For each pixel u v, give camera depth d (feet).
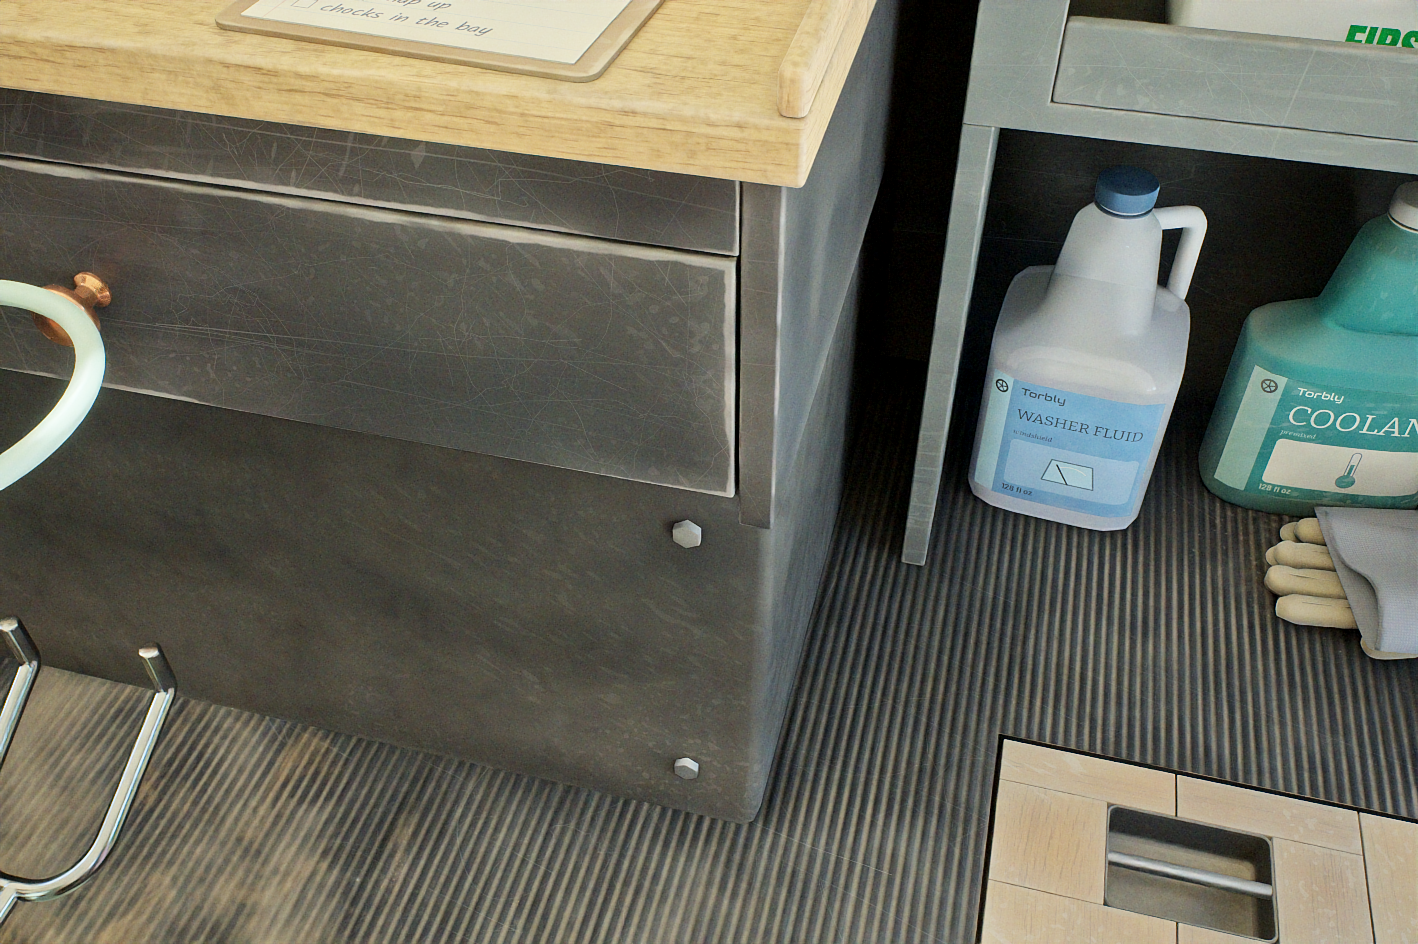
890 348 4.071
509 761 2.957
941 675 3.169
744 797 2.811
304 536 2.655
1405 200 2.982
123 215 1.938
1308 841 2.824
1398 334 3.159
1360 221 3.384
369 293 1.916
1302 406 3.286
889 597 3.357
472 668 2.780
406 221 1.802
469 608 2.659
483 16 1.677
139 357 2.156
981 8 2.373
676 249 1.733
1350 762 2.971
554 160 1.667
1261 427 3.377
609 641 2.608
